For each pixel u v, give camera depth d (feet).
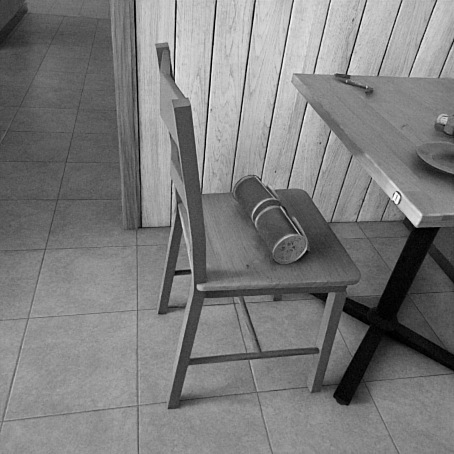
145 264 5.286
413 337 4.588
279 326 4.707
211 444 3.625
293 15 4.559
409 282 4.268
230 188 5.732
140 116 4.920
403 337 4.589
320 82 3.914
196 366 4.202
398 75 5.180
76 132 7.947
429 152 2.776
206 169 5.485
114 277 5.058
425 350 4.503
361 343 4.462
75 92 9.461
